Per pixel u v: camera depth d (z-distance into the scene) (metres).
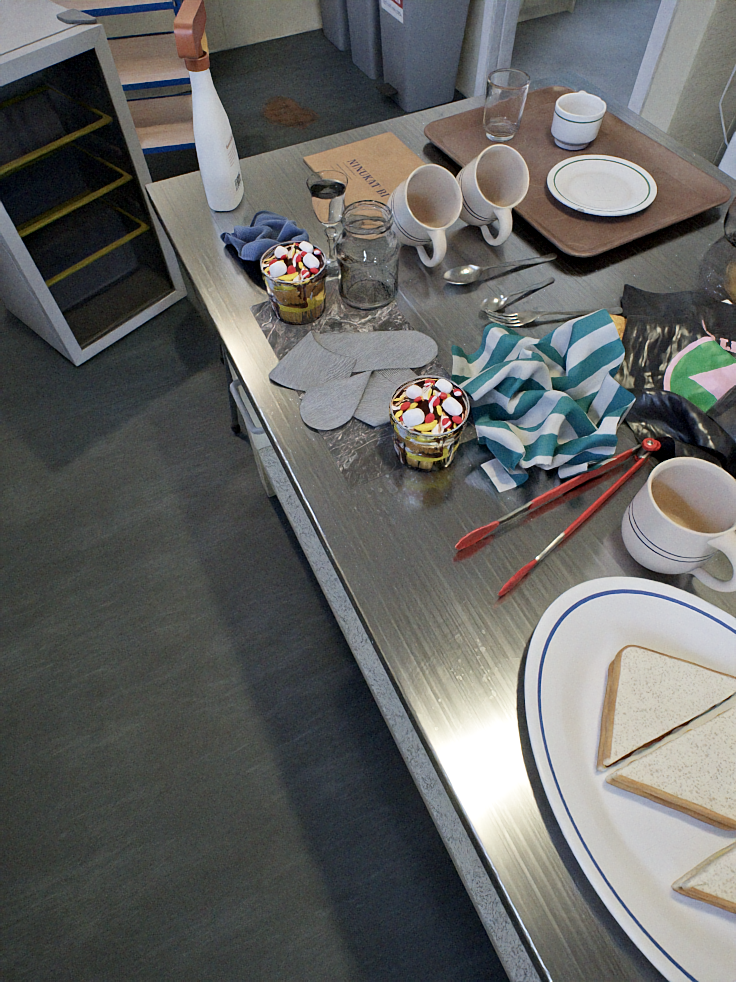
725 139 2.200
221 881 1.264
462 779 0.537
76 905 1.247
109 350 2.129
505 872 0.499
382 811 1.327
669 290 0.882
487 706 0.571
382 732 1.416
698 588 0.630
